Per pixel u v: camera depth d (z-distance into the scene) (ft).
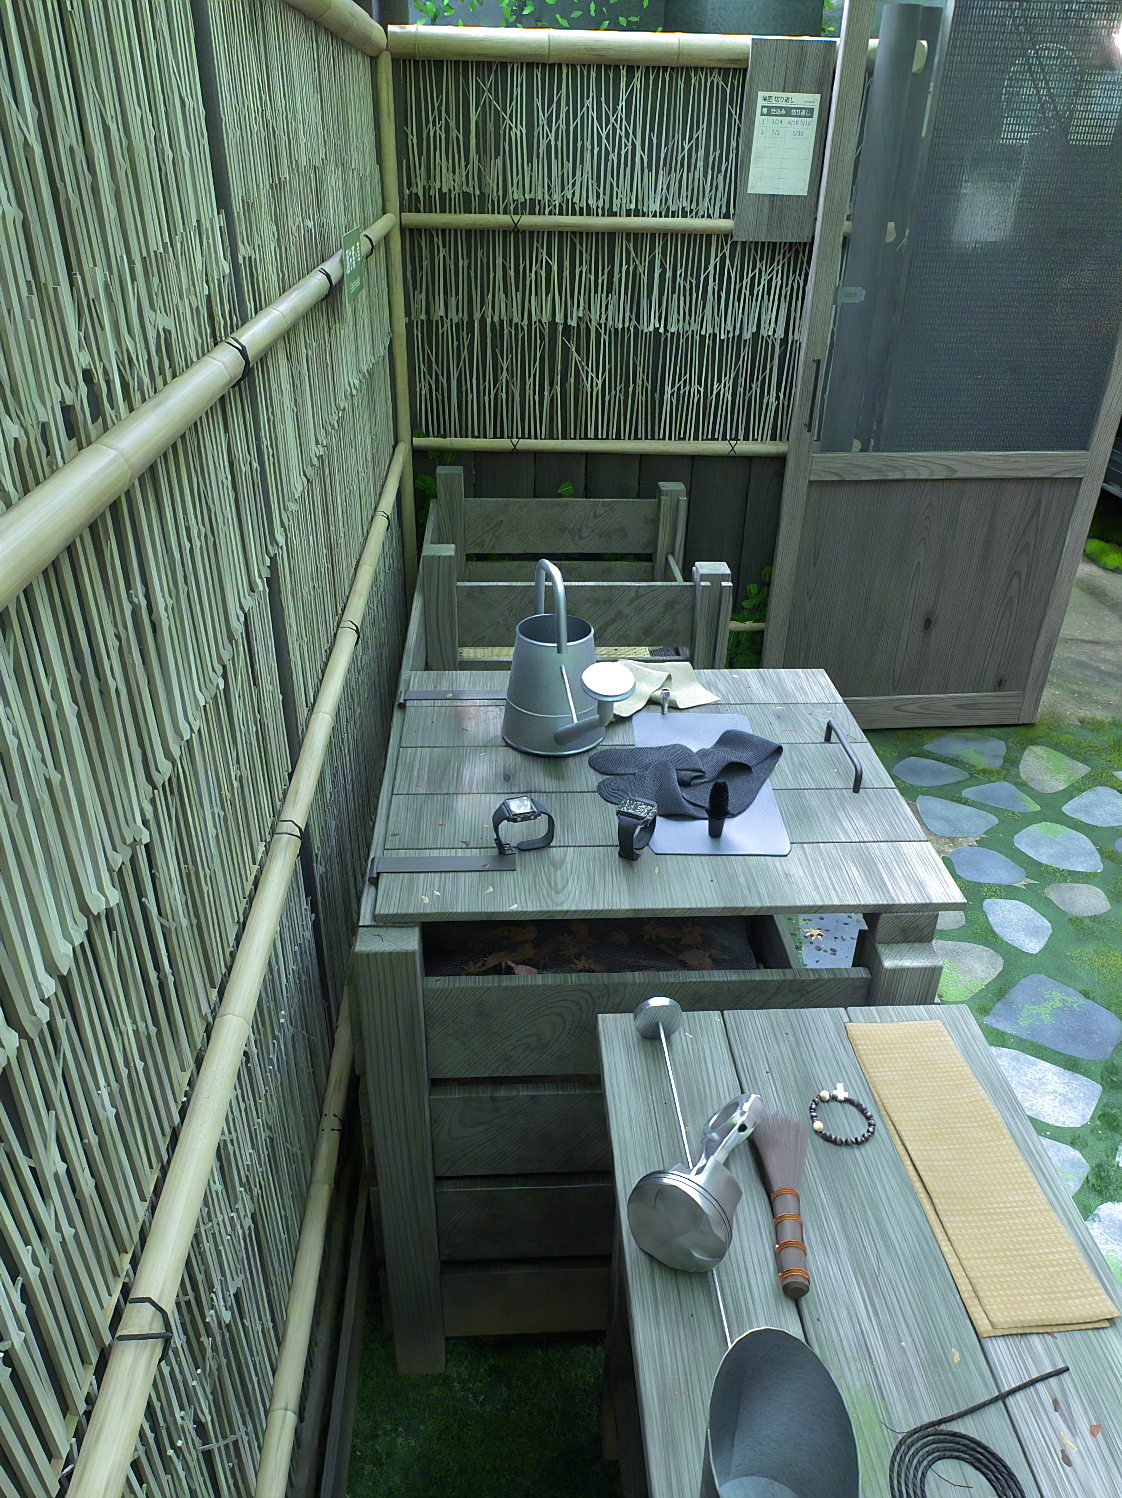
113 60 2.568
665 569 9.605
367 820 6.998
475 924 6.184
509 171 8.412
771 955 5.960
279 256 4.414
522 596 7.616
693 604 7.723
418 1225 4.560
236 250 3.602
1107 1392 2.681
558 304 8.945
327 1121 5.054
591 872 4.099
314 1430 4.723
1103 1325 2.823
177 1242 2.589
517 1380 5.119
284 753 4.449
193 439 3.110
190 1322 3.128
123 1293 2.584
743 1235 3.046
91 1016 2.345
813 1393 2.274
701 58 8.030
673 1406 2.631
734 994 4.094
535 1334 5.278
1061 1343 2.788
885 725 10.762
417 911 3.871
